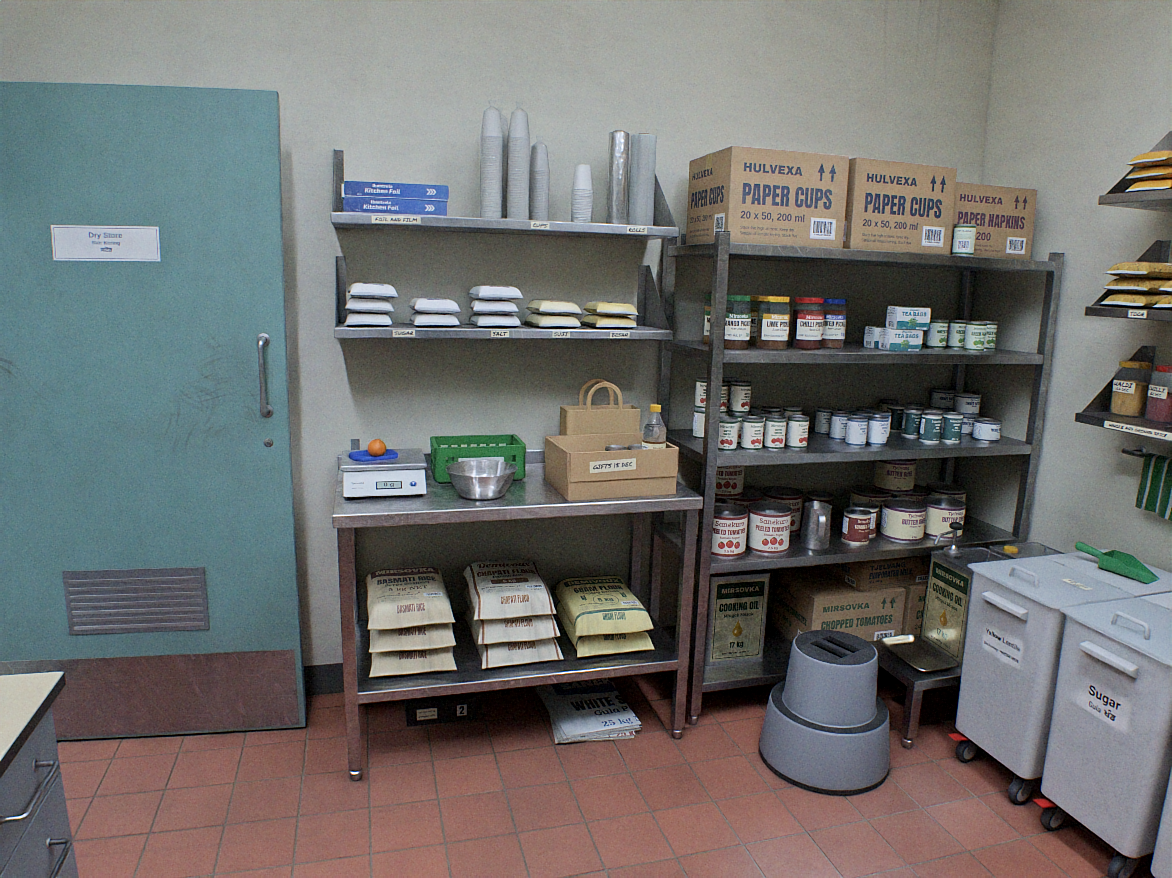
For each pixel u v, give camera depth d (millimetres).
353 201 2333
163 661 2506
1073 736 2097
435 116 2595
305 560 2769
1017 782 2322
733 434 2630
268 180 2291
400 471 2423
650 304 2859
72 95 2138
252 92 2234
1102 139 2642
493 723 2733
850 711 2392
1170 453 2448
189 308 2316
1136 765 1909
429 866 2039
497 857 2083
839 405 3231
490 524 2927
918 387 3320
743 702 2918
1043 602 2180
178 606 2480
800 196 2529
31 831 1326
